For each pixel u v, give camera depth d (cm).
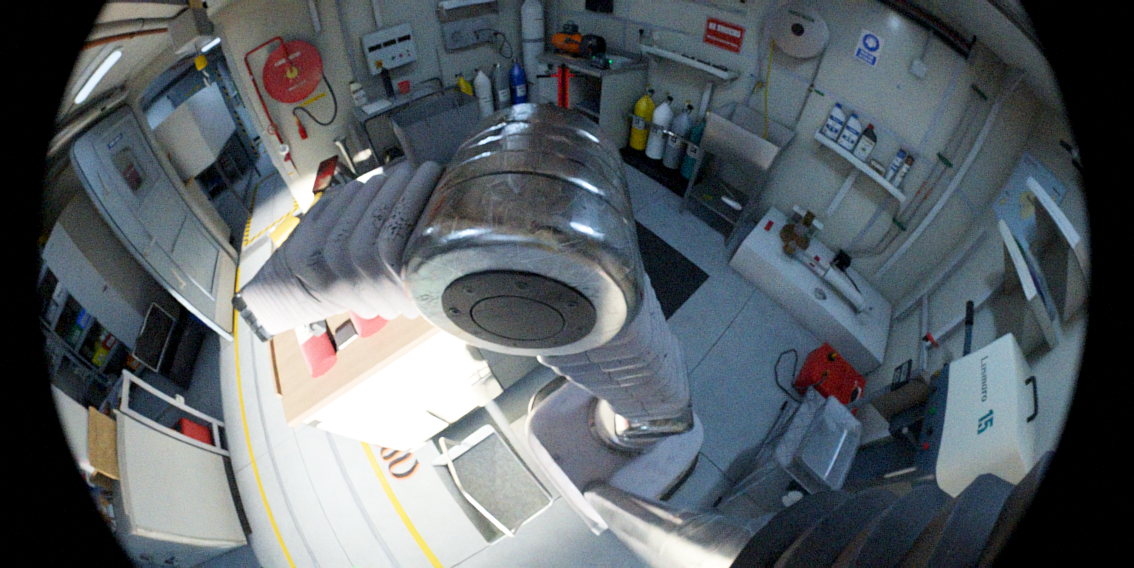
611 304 11.4
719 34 155.1
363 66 186.7
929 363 70.6
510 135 12.0
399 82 218.9
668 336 28.6
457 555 87.6
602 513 25.3
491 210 8.9
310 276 13.6
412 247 9.8
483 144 12.0
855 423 63.7
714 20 150.6
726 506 99.9
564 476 50.9
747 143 148.0
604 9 204.5
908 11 48.5
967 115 48.1
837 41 97.5
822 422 71.1
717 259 194.4
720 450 118.3
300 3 113.4
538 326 12.7
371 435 79.6
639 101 225.2
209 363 124.1
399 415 84.1
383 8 162.8
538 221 8.8
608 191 11.5
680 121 205.3
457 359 87.1
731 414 129.4
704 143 171.8
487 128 13.3
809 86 125.7
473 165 11.0
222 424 98.4
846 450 60.0
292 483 93.1
